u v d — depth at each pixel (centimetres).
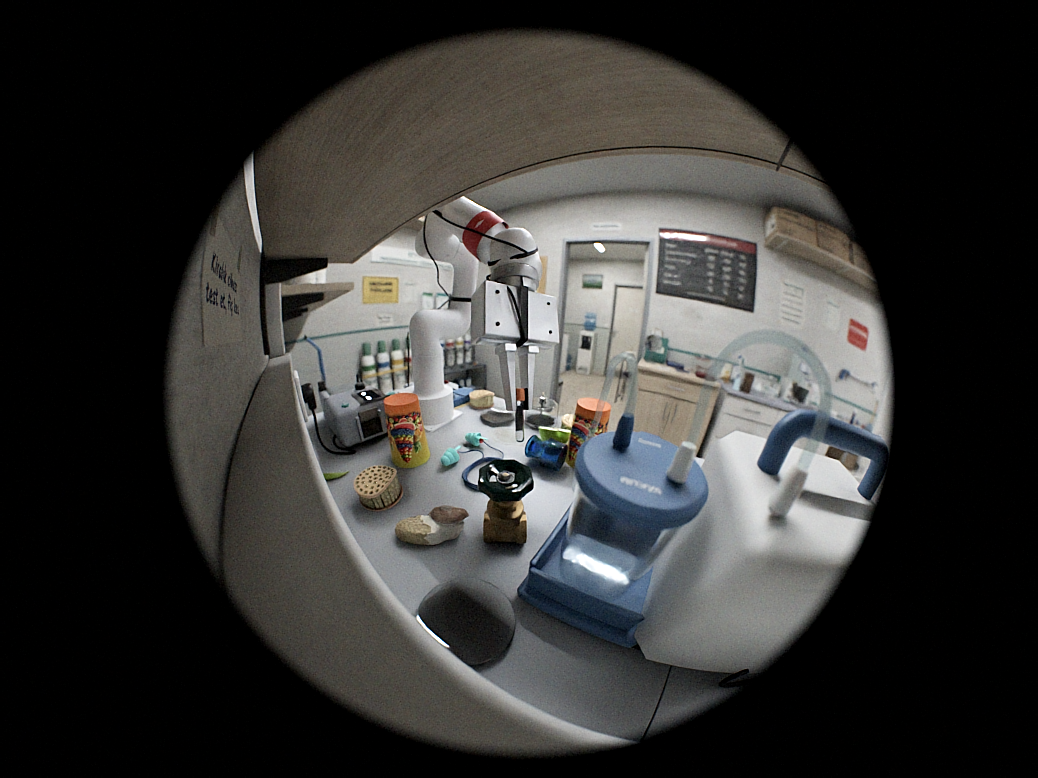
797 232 65.6
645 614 13.2
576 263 456.7
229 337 8.9
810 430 7.2
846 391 76.5
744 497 9.3
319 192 12.2
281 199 9.7
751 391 125.9
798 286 93.9
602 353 483.1
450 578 19.8
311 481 7.5
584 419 39.0
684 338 172.7
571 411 294.0
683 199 131.2
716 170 81.9
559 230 206.5
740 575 6.1
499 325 28.7
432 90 5.1
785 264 96.1
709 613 6.8
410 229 190.4
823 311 82.3
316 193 12.1
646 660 10.3
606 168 128.5
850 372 70.9
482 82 5.1
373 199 17.9
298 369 137.3
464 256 47.7
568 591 15.2
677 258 154.7
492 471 23.7
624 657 11.1
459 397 66.4
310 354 144.9
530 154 13.4
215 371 6.1
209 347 5.3
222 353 7.5
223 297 6.9
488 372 313.1
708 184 102.7
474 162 14.4
